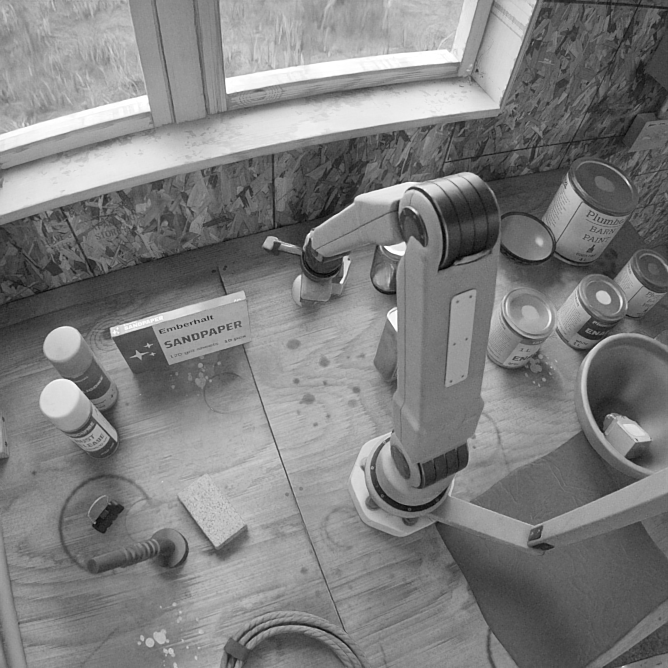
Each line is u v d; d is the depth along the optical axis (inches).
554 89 41.32
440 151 43.67
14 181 32.98
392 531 31.13
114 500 30.53
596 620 29.38
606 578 30.88
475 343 20.28
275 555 30.97
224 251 42.85
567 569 31.20
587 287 37.67
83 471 32.60
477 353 20.71
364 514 31.02
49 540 29.98
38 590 28.24
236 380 36.96
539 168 51.05
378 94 40.08
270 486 33.25
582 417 32.50
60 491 31.72
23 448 32.93
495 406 37.24
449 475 25.56
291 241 43.84
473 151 45.19
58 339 28.87
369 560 31.18
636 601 29.98
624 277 40.56
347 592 30.07
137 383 36.24
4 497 31.02
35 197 32.26
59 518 30.80
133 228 38.29
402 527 30.65
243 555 30.81
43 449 33.07
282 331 39.28
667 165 60.29
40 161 34.10
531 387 38.22
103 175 33.56
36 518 30.60
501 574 30.97
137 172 33.84
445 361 20.09
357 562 31.07
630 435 32.83
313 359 38.25
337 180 42.38
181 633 27.99
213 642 27.89
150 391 36.01
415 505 28.87
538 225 44.21
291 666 27.52
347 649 27.45
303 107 38.48
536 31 35.00
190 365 37.30
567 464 35.08
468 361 20.66
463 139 43.32
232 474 33.46
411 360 20.60
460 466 25.35
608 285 37.96
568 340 40.01
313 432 35.38
